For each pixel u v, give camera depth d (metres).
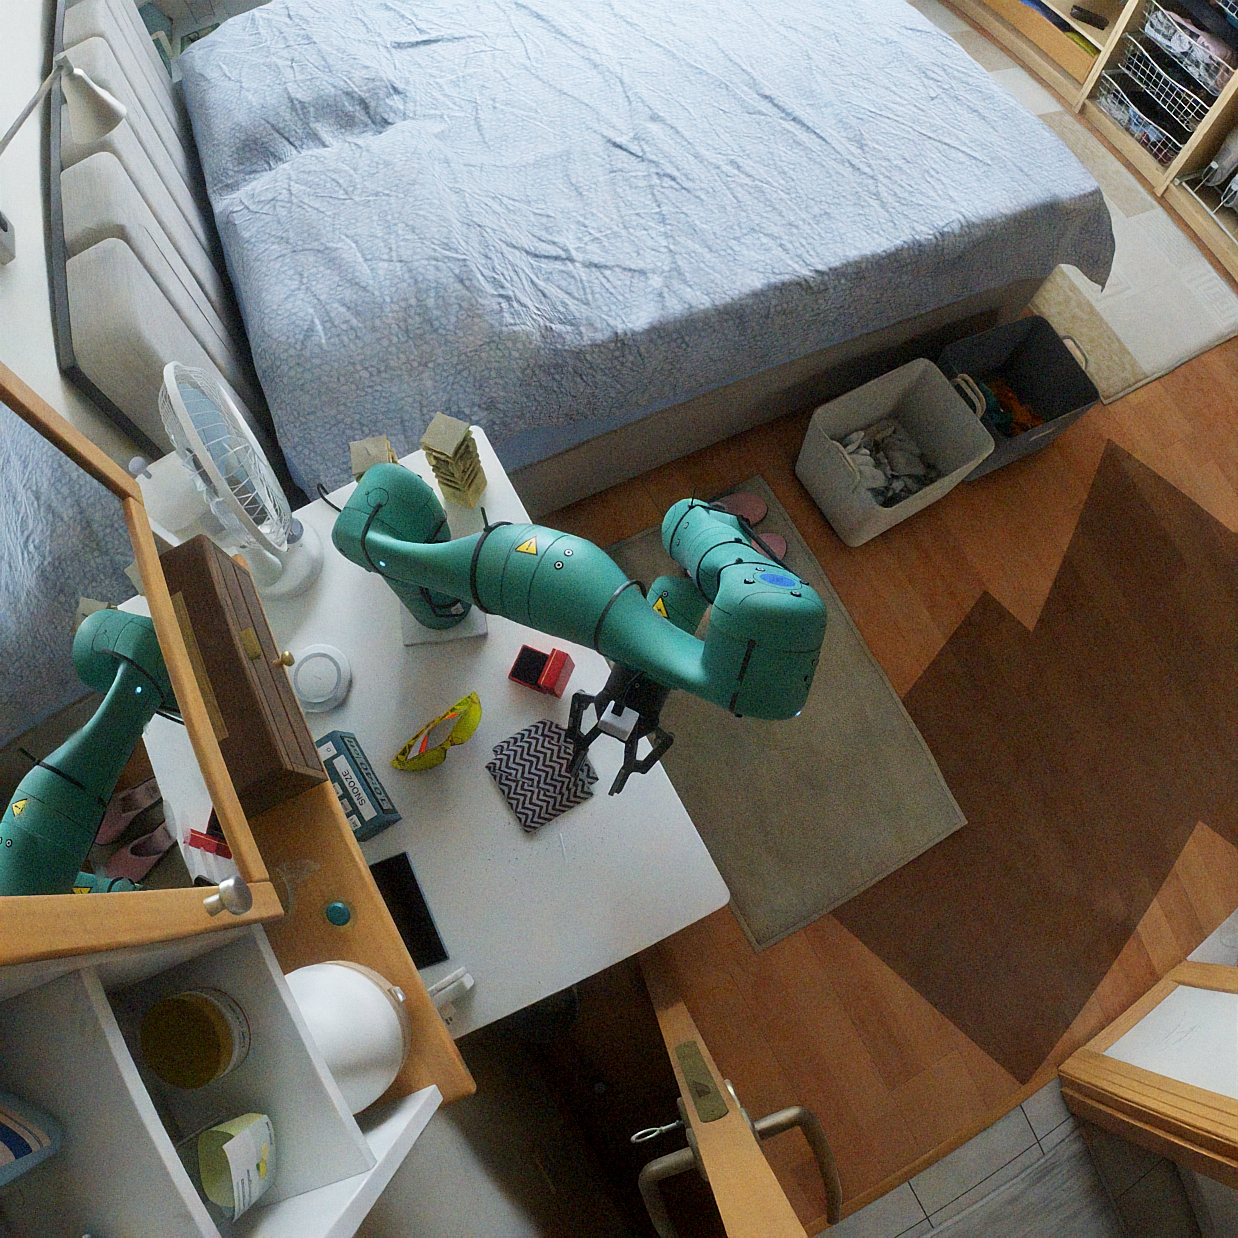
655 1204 0.556
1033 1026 1.553
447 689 1.048
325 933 0.637
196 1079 0.383
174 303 1.070
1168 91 2.092
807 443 1.814
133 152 1.070
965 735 1.771
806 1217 1.438
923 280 1.536
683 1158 0.570
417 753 1.022
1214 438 2.025
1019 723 1.776
